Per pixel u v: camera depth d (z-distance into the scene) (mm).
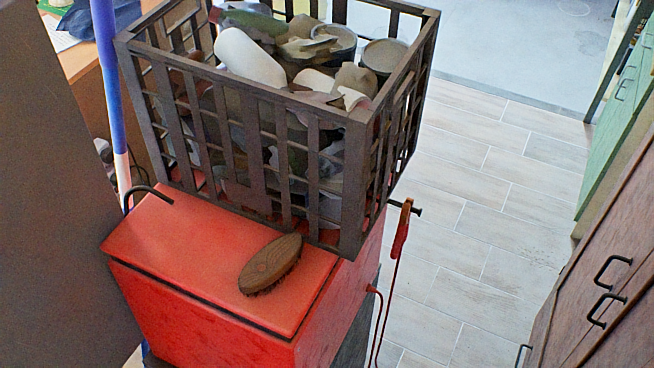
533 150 2687
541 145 2712
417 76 873
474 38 3325
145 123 902
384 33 3337
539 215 2414
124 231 940
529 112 2877
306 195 908
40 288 862
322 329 1012
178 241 929
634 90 1984
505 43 3298
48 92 746
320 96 812
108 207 946
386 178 922
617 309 1020
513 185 2529
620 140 1930
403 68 761
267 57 861
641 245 1020
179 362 1180
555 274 2211
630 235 1154
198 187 1003
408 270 2207
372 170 965
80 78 1501
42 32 705
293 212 962
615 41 3026
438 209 2423
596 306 1029
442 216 2397
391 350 1978
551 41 3324
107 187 925
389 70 870
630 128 1882
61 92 766
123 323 1116
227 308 856
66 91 774
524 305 2113
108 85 854
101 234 953
